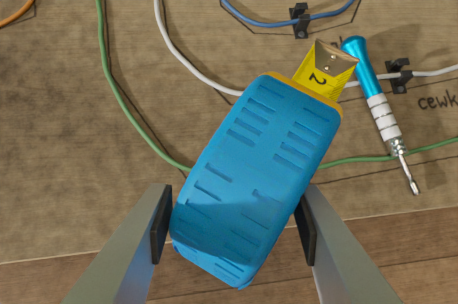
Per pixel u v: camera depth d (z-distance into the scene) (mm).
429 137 339
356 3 375
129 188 302
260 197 123
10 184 295
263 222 122
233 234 124
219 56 344
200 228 129
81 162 305
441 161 333
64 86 323
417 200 321
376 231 322
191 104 328
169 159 308
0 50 327
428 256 320
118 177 304
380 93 326
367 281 92
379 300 85
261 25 353
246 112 132
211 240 128
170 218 135
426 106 347
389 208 316
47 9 343
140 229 116
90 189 299
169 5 355
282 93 137
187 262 301
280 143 128
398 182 324
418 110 346
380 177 324
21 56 327
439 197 323
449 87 356
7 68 323
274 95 137
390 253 318
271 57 348
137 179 305
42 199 294
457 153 337
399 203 318
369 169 325
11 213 289
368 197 318
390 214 323
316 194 141
